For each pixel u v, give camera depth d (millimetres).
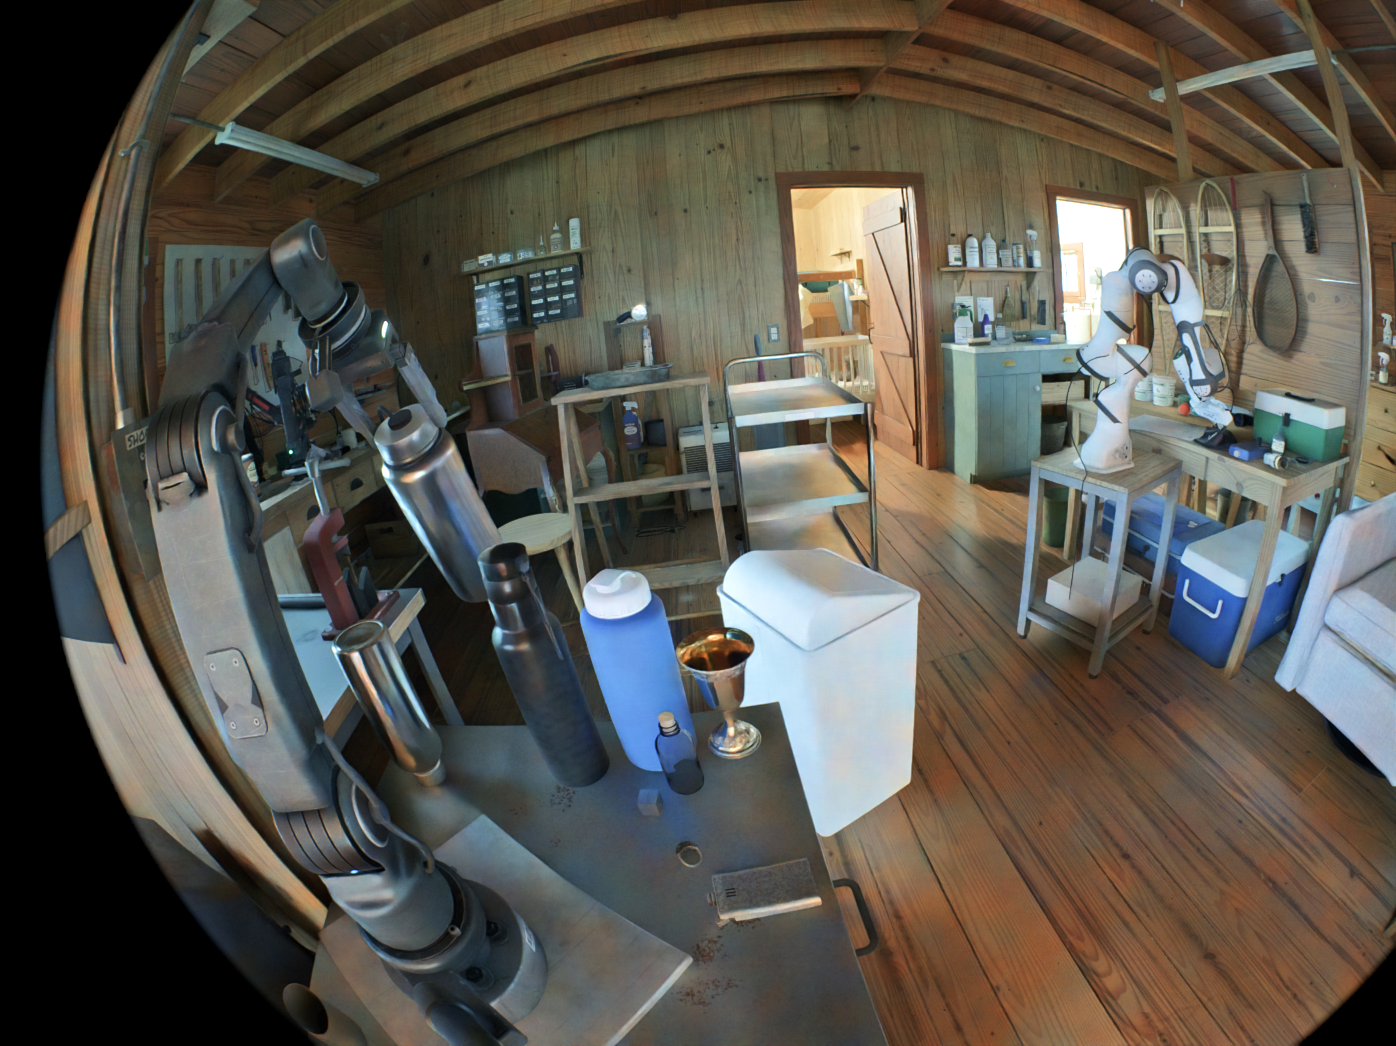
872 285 4386
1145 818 1008
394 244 2777
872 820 1207
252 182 1295
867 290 4789
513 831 413
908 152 3338
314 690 467
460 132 2040
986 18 1956
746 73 2283
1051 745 1364
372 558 2310
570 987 243
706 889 372
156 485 120
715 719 607
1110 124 2688
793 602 1062
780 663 1081
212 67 464
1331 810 716
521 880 344
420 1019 155
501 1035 140
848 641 1046
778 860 405
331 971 153
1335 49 885
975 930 832
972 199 3508
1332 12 721
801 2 1818
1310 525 2268
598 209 3061
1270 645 1487
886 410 4524
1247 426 1726
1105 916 769
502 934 248
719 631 567
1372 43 686
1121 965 623
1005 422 3447
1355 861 503
